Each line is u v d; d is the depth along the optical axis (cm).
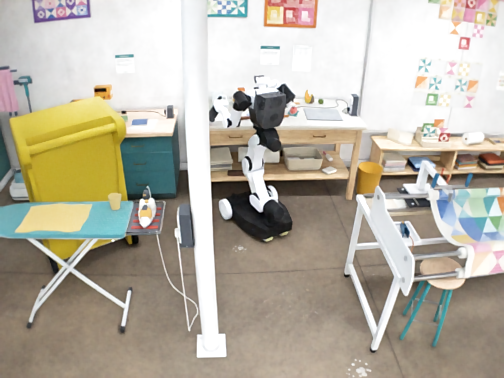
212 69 430.7
